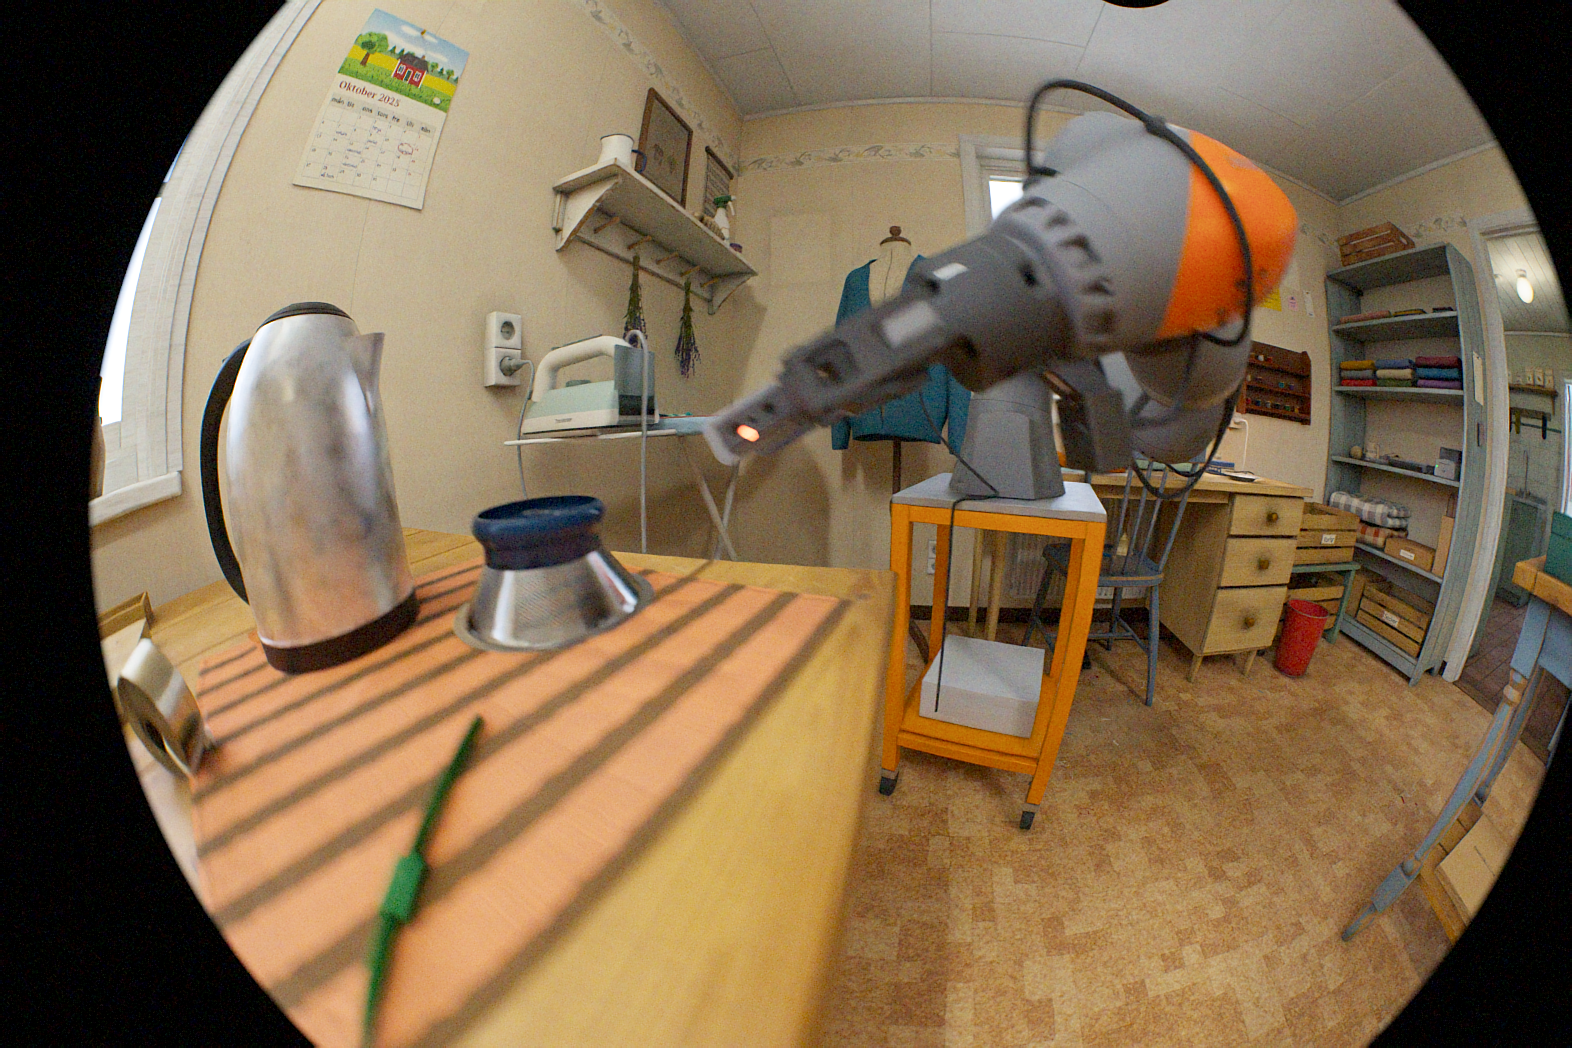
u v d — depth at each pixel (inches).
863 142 60.22
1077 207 6.10
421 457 20.73
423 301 18.76
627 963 2.26
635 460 46.79
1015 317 6.92
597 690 6.50
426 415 20.80
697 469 39.00
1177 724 40.64
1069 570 38.78
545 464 33.06
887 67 48.46
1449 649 22.86
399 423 18.71
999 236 6.98
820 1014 2.10
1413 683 26.36
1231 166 4.95
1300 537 45.66
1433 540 30.86
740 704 6.51
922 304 5.78
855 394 7.22
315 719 3.46
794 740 5.78
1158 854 24.42
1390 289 34.19
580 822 3.79
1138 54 32.59
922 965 19.40
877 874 27.89
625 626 8.93
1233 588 43.37
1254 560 41.69
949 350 7.83
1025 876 25.99
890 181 61.29
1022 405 29.94
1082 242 6.31
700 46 40.59
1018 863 27.44
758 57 45.14
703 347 61.03
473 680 6.10
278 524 3.94
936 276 7.03
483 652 7.07
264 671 3.63
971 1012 15.12
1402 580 38.75
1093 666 56.52
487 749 4.55
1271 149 38.77
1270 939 11.21
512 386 28.45
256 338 3.18
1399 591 38.28
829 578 12.32
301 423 4.30
